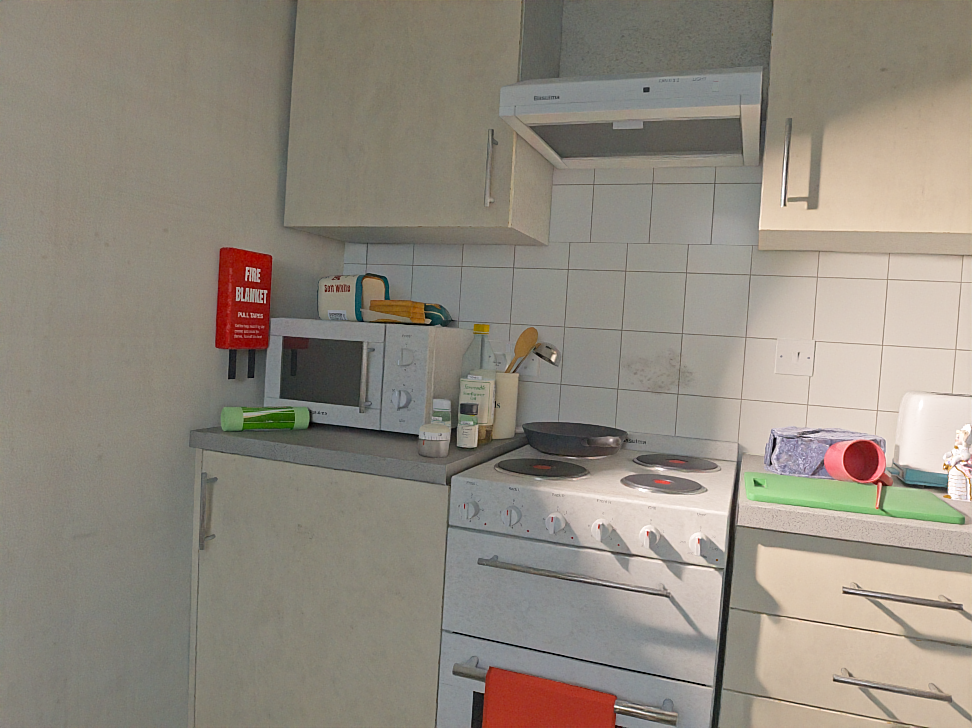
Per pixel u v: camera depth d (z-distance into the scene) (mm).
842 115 1342
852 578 1125
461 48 1613
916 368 1587
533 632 1282
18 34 1128
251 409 1592
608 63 1825
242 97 1641
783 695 1163
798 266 1670
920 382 1584
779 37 1378
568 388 1870
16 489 1187
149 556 1476
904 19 1300
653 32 1784
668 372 1780
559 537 1269
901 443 1438
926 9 1287
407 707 1408
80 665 1328
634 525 1222
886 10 1311
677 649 1194
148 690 1493
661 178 1778
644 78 1339
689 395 1763
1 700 1178
